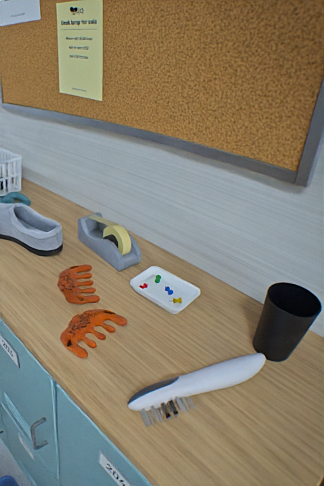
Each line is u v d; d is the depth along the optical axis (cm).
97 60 66.2
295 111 38.3
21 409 75.0
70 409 48.3
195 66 48.7
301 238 44.2
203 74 48.0
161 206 68.0
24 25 82.3
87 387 44.6
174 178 62.6
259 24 38.1
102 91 68.8
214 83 47.1
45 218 76.4
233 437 34.8
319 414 35.1
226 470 31.8
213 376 39.1
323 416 34.8
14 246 77.8
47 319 56.9
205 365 44.6
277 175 43.1
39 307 59.7
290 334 39.0
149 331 51.9
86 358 49.0
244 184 50.1
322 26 32.8
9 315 58.7
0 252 76.2
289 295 43.1
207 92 48.7
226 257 57.7
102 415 40.5
